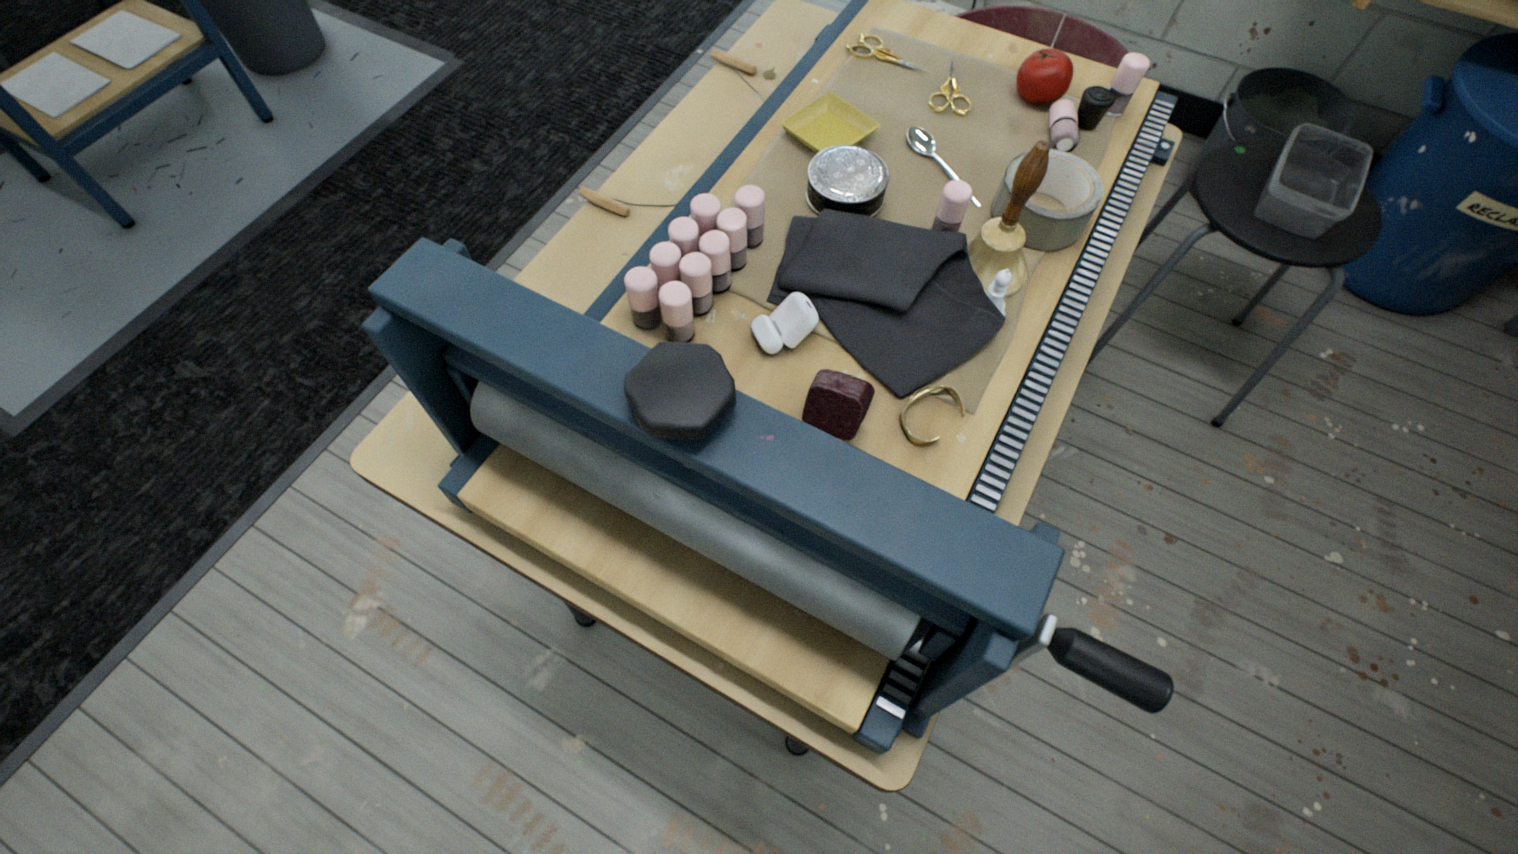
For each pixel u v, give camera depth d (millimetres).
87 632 1345
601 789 1224
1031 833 1195
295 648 1333
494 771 1236
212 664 1319
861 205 779
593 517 639
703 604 603
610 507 644
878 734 565
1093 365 1636
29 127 1561
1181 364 1638
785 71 1026
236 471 1503
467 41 2187
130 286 1732
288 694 1294
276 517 1455
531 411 590
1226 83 1870
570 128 2005
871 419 688
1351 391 1606
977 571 420
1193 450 1534
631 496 572
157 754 1246
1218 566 1413
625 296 757
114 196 1872
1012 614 408
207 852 1178
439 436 746
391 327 532
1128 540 1438
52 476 1496
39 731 1261
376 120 2014
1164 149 933
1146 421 1568
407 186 1896
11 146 1803
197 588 1385
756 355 722
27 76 1715
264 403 1581
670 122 975
